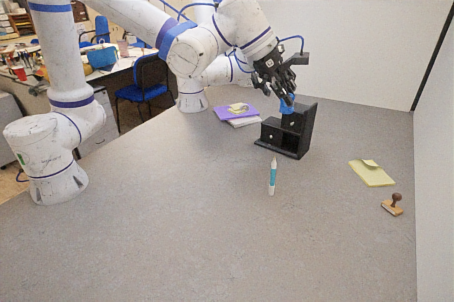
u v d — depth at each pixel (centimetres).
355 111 150.7
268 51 69.6
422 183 87.9
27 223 87.8
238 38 69.5
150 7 60.8
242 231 81.9
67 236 82.6
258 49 69.1
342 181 100.1
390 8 129.7
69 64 89.5
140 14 59.9
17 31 398.6
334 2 140.4
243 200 93.3
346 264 71.4
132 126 301.4
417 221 81.0
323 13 145.6
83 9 471.7
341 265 71.2
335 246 76.2
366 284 66.6
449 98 86.5
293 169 107.4
